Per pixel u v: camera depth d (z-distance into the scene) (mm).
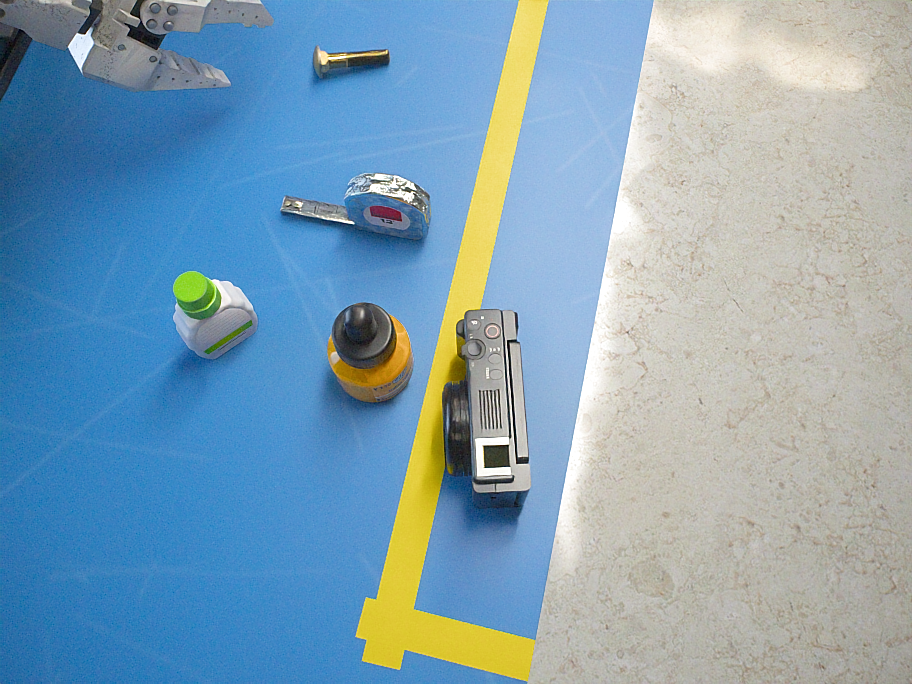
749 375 508
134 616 464
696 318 522
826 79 587
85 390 513
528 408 504
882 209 548
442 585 468
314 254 545
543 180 562
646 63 594
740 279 531
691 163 563
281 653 456
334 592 467
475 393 445
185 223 555
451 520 481
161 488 490
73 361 520
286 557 475
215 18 489
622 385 507
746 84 586
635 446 493
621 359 513
